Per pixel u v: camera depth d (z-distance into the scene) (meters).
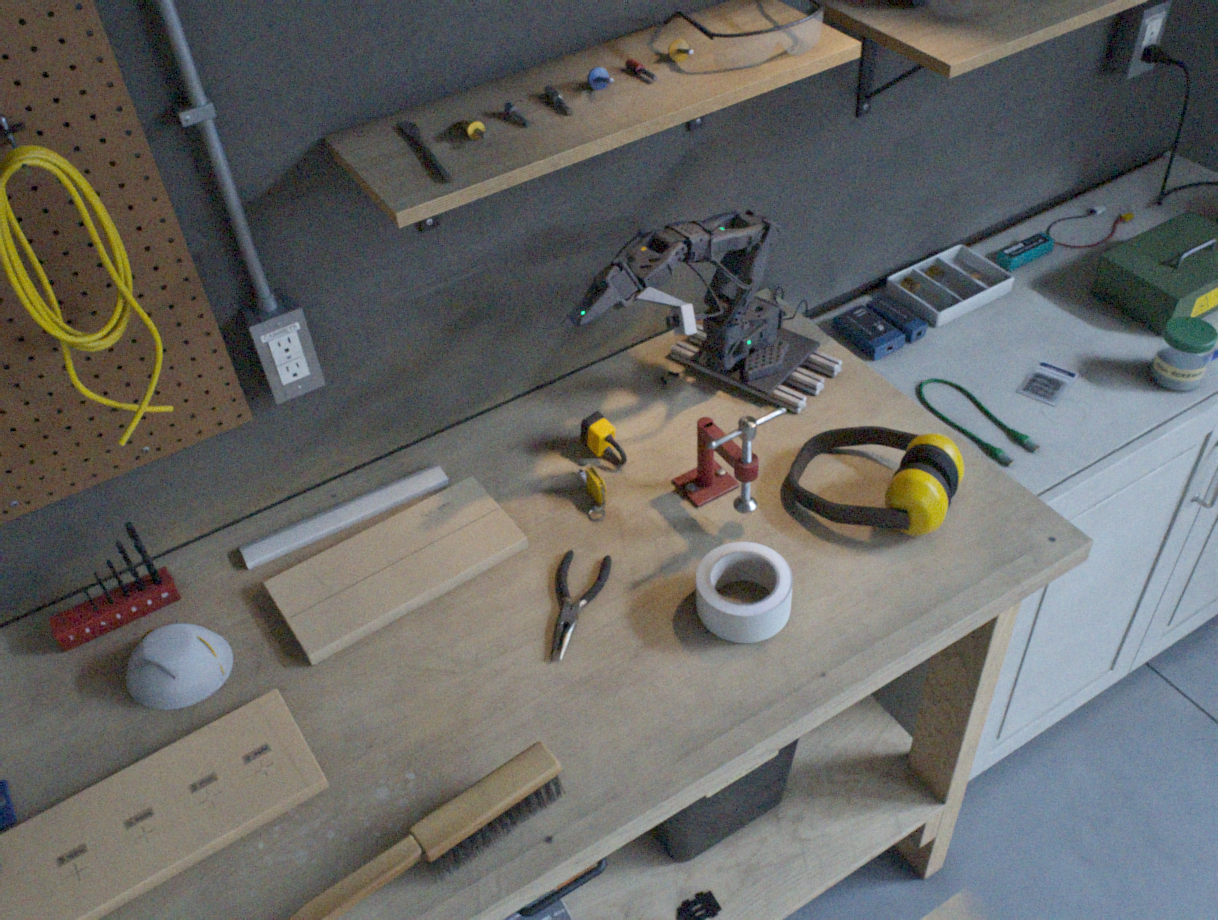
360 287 1.404
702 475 1.474
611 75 1.319
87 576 1.439
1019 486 1.457
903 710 2.139
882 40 1.447
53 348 1.240
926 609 1.328
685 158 1.562
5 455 1.256
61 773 1.251
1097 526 1.716
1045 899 1.970
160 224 1.197
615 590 1.381
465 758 1.229
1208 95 2.163
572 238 1.538
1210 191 2.083
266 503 1.524
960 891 1.990
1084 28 1.853
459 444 1.589
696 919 1.711
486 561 1.409
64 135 1.095
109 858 1.153
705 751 1.214
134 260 1.205
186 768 1.222
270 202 1.276
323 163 1.282
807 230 1.781
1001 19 1.442
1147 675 2.277
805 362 1.652
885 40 1.442
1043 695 2.043
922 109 1.760
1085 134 2.025
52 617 1.372
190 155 1.197
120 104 1.106
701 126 1.536
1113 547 1.802
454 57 1.292
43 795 1.233
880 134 1.742
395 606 1.363
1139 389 1.717
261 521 1.508
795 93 1.600
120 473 1.347
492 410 1.636
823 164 1.714
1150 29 1.870
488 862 1.142
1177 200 2.070
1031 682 1.968
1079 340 1.808
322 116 1.249
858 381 1.625
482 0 1.270
